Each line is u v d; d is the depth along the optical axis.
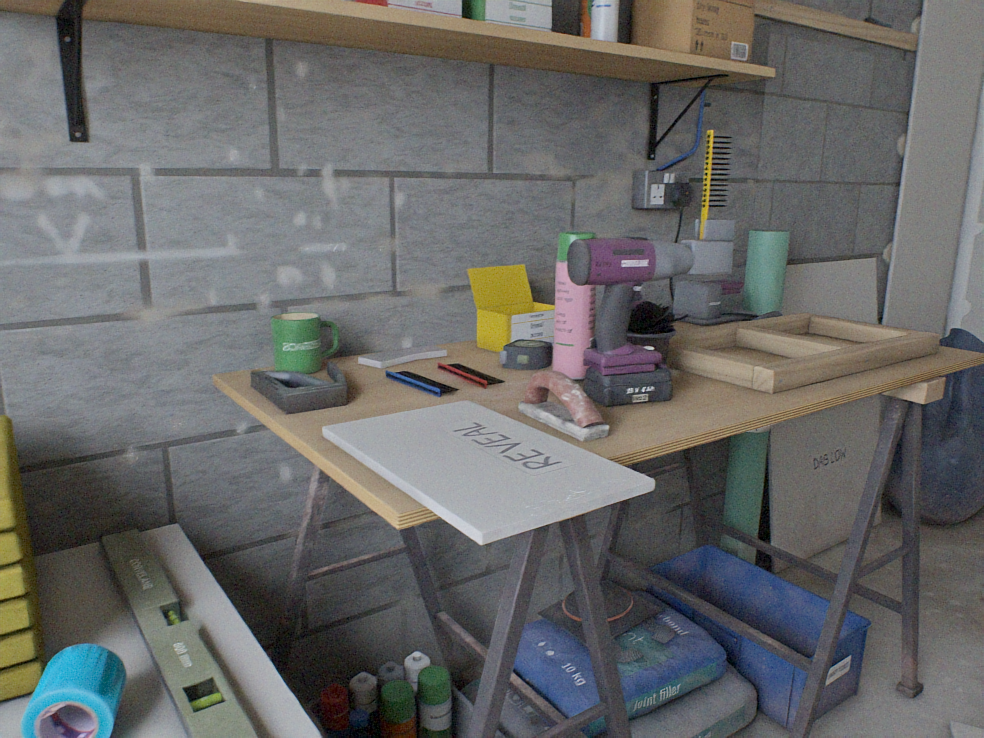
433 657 1.713
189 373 1.266
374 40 1.236
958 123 2.541
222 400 1.308
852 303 2.361
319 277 1.364
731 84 1.883
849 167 2.256
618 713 1.043
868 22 2.136
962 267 2.723
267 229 1.291
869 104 2.249
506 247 1.590
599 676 1.019
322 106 1.302
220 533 1.357
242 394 1.130
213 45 1.180
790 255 2.174
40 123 1.070
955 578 2.179
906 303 2.586
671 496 2.093
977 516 2.595
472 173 1.505
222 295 1.270
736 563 1.926
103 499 1.227
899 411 1.343
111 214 1.148
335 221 1.360
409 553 1.506
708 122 1.864
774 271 1.911
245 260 1.280
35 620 0.816
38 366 1.133
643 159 1.763
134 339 1.204
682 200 1.762
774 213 2.090
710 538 2.240
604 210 1.728
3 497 0.774
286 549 1.440
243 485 1.364
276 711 0.812
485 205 1.537
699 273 1.099
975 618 1.974
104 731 0.738
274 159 1.274
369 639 1.599
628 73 1.578
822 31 2.042
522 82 1.525
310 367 1.247
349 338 1.424
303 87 1.276
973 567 2.243
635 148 1.741
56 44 1.060
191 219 1.216
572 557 0.937
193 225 1.220
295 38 1.220
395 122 1.386
